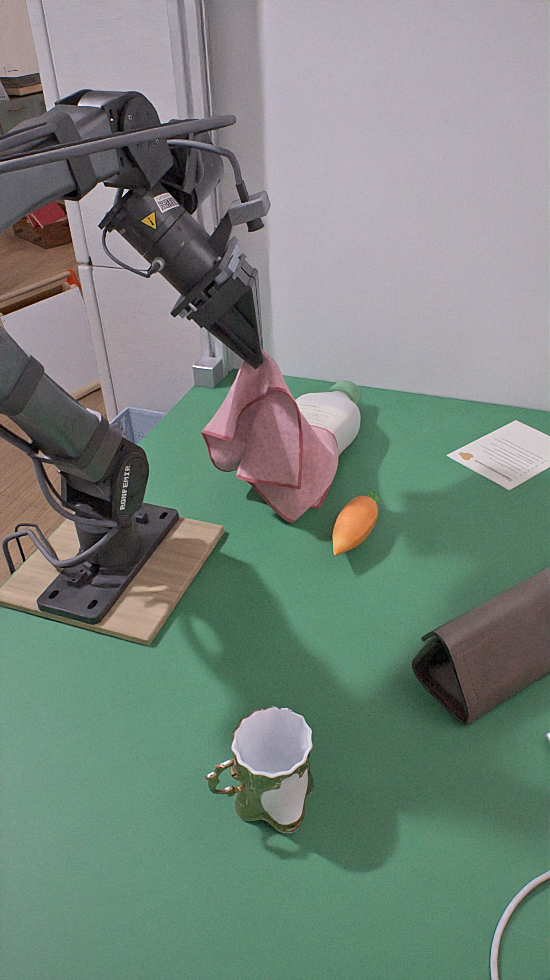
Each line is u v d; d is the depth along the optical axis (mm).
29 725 631
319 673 669
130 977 468
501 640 619
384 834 541
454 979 462
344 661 680
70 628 726
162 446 1007
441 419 1044
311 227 1022
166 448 1002
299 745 553
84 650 701
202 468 958
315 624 720
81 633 719
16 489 2516
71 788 580
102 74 2015
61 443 634
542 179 887
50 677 675
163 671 676
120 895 511
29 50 5785
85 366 3091
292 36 893
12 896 512
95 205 2255
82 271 2411
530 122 857
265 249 1065
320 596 752
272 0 878
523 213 916
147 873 523
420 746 602
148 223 661
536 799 560
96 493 717
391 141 922
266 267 1081
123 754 605
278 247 1057
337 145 947
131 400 2664
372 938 483
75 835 548
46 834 549
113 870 525
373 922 491
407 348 1076
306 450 802
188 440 1018
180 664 683
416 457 964
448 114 882
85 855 535
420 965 469
